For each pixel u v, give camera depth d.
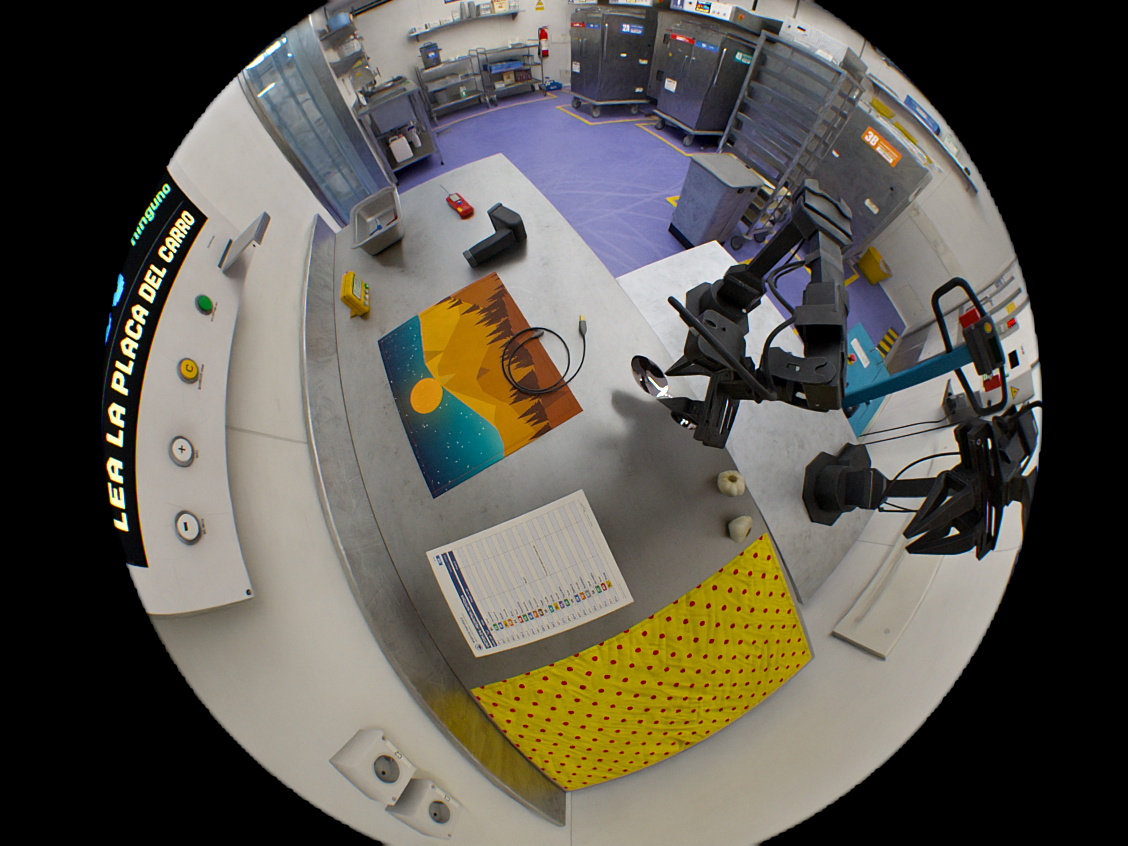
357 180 1.687
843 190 1.047
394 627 0.282
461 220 0.558
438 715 0.222
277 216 0.334
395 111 1.283
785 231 0.331
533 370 0.449
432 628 0.339
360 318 0.488
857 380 0.837
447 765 0.168
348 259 0.543
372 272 0.523
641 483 0.404
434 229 0.553
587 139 2.116
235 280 0.172
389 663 0.248
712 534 0.381
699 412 0.279
